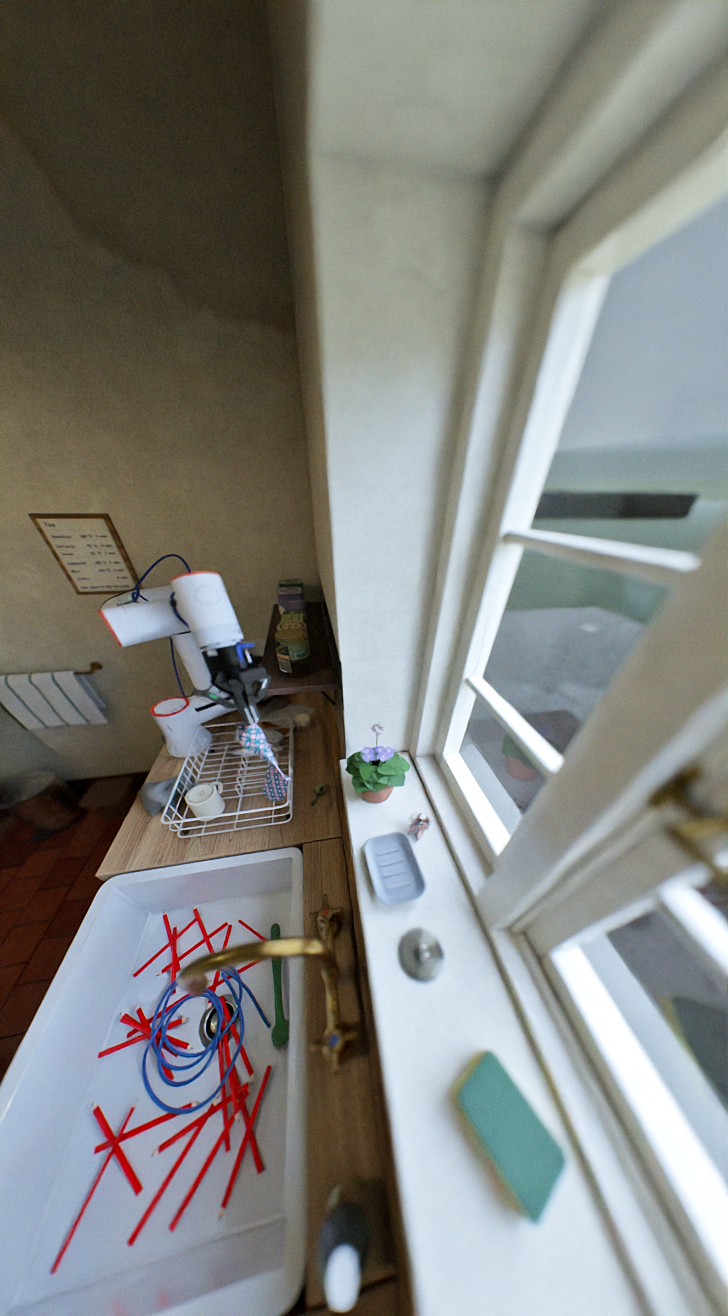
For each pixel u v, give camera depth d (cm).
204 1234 50.7
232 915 88.6
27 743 164.0
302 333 63.3
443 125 24.6
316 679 80.2
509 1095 33.7
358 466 41.1
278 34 43.5
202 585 51.6
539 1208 28.4
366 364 35.2
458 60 20.9
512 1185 29.3
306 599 140.8
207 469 105.8
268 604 139.2
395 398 37.5
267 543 123.4
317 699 142.8
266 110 68.6
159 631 57.5
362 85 22.2
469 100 23.0
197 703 106.8
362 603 53.6
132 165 69.9
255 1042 68.3
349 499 43.3
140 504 108.6
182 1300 37.8
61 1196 53.3
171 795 84.2
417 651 62.2
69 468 99.7
